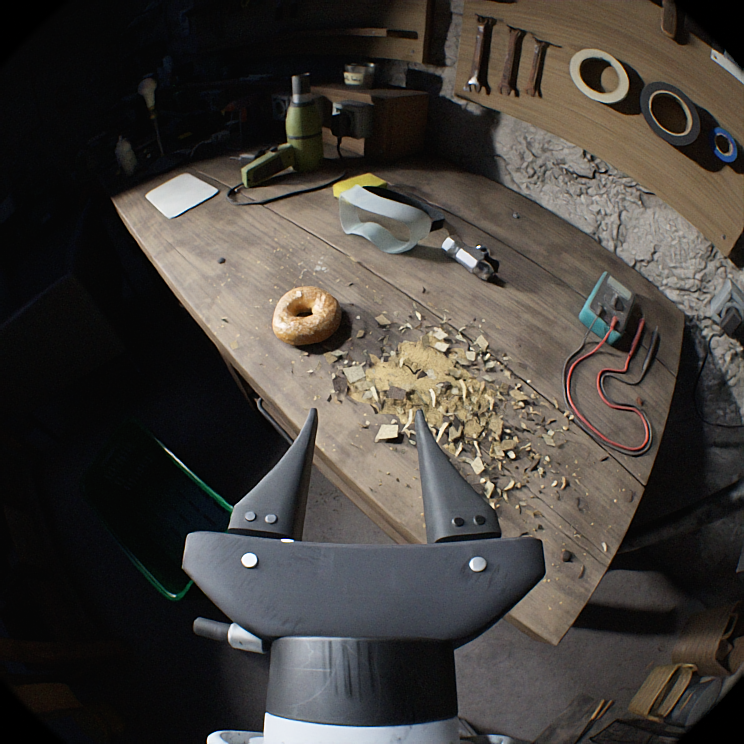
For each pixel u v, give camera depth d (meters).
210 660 0.806
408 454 0.356
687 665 0.476
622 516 0.308
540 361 0.423
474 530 0.124
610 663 0.738
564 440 0.363
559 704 0.676
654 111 0.298
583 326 0.460
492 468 0.347
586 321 0.451
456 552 0.109
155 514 1.074
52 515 0.996
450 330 0.444
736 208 0.271
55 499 1.040
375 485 0.338
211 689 0.734
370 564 0.106
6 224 1.821
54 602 0.613
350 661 0.070
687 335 0.547
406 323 0.448
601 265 0.549
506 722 0.669
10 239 1.977
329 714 0.056
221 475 1.195
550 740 0.564
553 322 0.461
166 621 0.864
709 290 0.438
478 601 0.093
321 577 0.101
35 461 1.086
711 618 0.572
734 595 0.548
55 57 0.941
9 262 1.977
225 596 0.092
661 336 0.462
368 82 0.603
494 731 0.651
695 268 0.444
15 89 0.796
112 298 1.110
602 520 0.309
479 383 0.402
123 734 0.454
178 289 0.482
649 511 0.893
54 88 1.266
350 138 0.717
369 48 0.596
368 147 0.703
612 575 0.965
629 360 0.430
